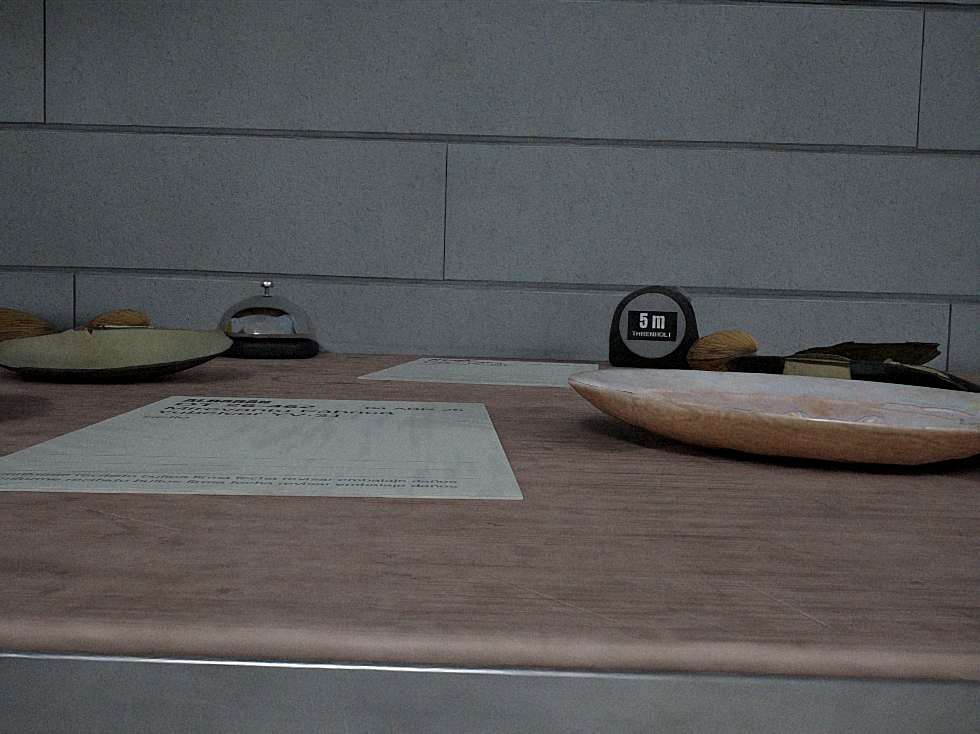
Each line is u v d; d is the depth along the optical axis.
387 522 0.206
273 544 0.185
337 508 0.218
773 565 0.180
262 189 0.830
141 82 0.824
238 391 0.473
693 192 0.826
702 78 0.818
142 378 0.501
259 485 0.236
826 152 0.824
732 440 0.289
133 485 0.231
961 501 0.248
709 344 0.617
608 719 0.136
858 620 0.149
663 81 0.819
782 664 0.137
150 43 0.821
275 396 0.455
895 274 0.829
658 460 0.300
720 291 0.833
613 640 0.139
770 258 0.829
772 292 0.833
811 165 0.823
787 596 0.161
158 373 0.496
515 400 0.470
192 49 0.821
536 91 0.821
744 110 0.820
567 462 0.291
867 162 0.823
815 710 0.135
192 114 0.825
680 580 0.169
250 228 0.832
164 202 0.831
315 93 0.823
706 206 0.827
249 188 0.830
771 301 0.831
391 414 0.389
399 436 0.327
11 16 0.821
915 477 0.282
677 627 0.144
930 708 0.135
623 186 0.826
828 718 0.135
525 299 0.833
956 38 0.815
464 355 0.837
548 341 0.835
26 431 0.320
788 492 0.253
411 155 0.826
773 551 0.191
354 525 0.202
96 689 0.136
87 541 0.183
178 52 0.822
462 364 0.707
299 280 0.837
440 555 0.180
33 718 0.137
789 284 0.830
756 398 0.373
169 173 0.830
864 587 0.168
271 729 0.136
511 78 0.820
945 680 0.136
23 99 0.826
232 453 0.282
